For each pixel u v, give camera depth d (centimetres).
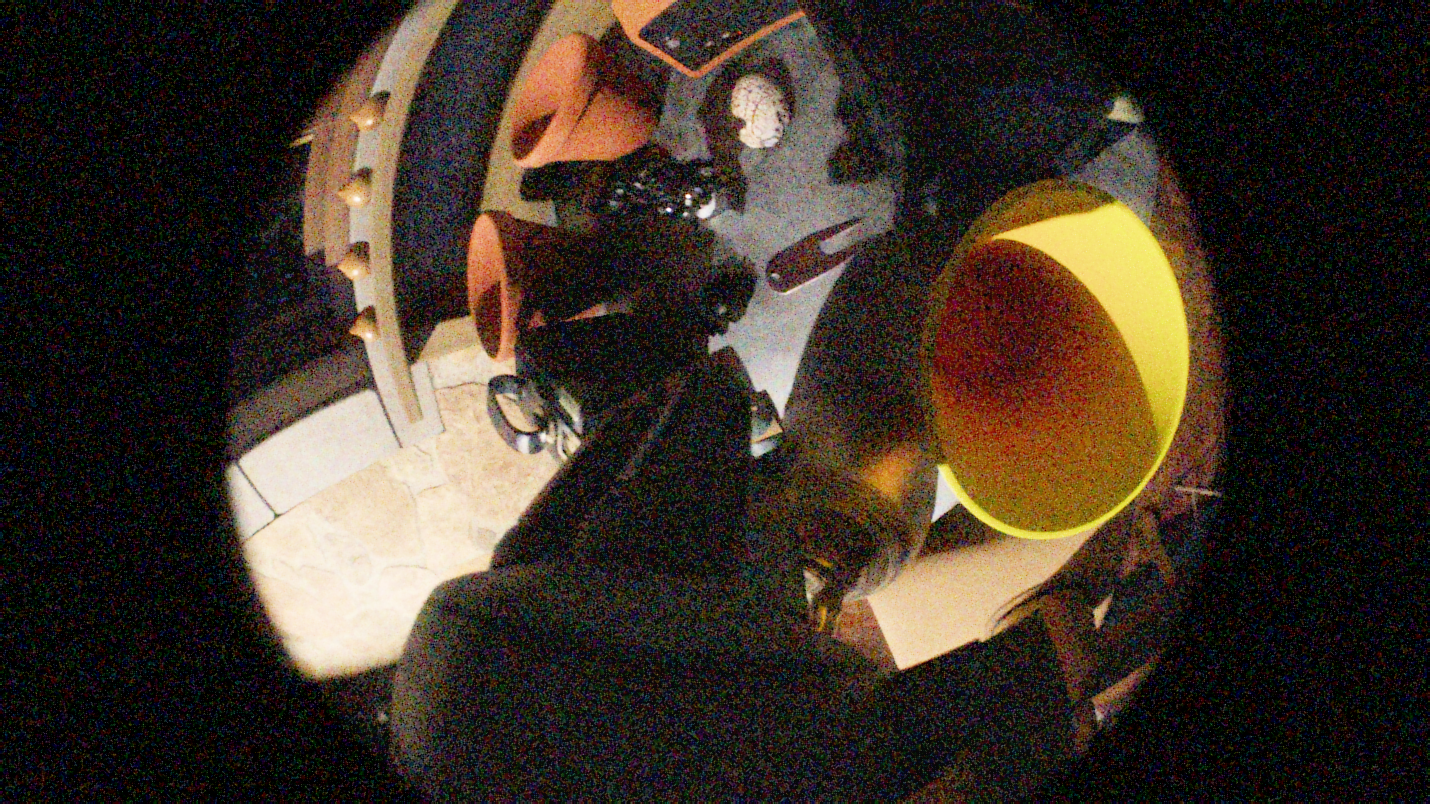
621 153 18.9
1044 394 7.7
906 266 13.9
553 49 9.3
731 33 10.1
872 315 15.9
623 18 7.6
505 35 9.0
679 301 23.1
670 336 24.8
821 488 11.3
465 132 16.4
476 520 61.2
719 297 19.8
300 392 12.3
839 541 10.4
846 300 16.5
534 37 9.9
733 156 16.5
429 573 49.2
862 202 13.8
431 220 20.8
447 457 43.9
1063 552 10.8
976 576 15.8
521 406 20.7
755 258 18.6
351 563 22.7
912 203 11.4
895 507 10.4
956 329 13.2
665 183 12.0
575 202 26.2
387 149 5.9
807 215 15.8
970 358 13.2
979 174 7.3
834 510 10.8
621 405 6.1
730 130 15.8
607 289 27.3
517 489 70.5
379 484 29.3
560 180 26.6
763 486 8.9
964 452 6.7
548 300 20.9
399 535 36.6
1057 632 7.6
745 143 15.0
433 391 35.1
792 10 7.9
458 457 46.7
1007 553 14.3
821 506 11.0
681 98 16.2
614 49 16.2
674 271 22.4
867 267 15.1
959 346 13.4
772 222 17.1
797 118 13.4
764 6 7.5
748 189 17.0
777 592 5.7
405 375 18.3
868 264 15.0
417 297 25.2
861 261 15.2
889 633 22.1
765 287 19.0
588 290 24.8
